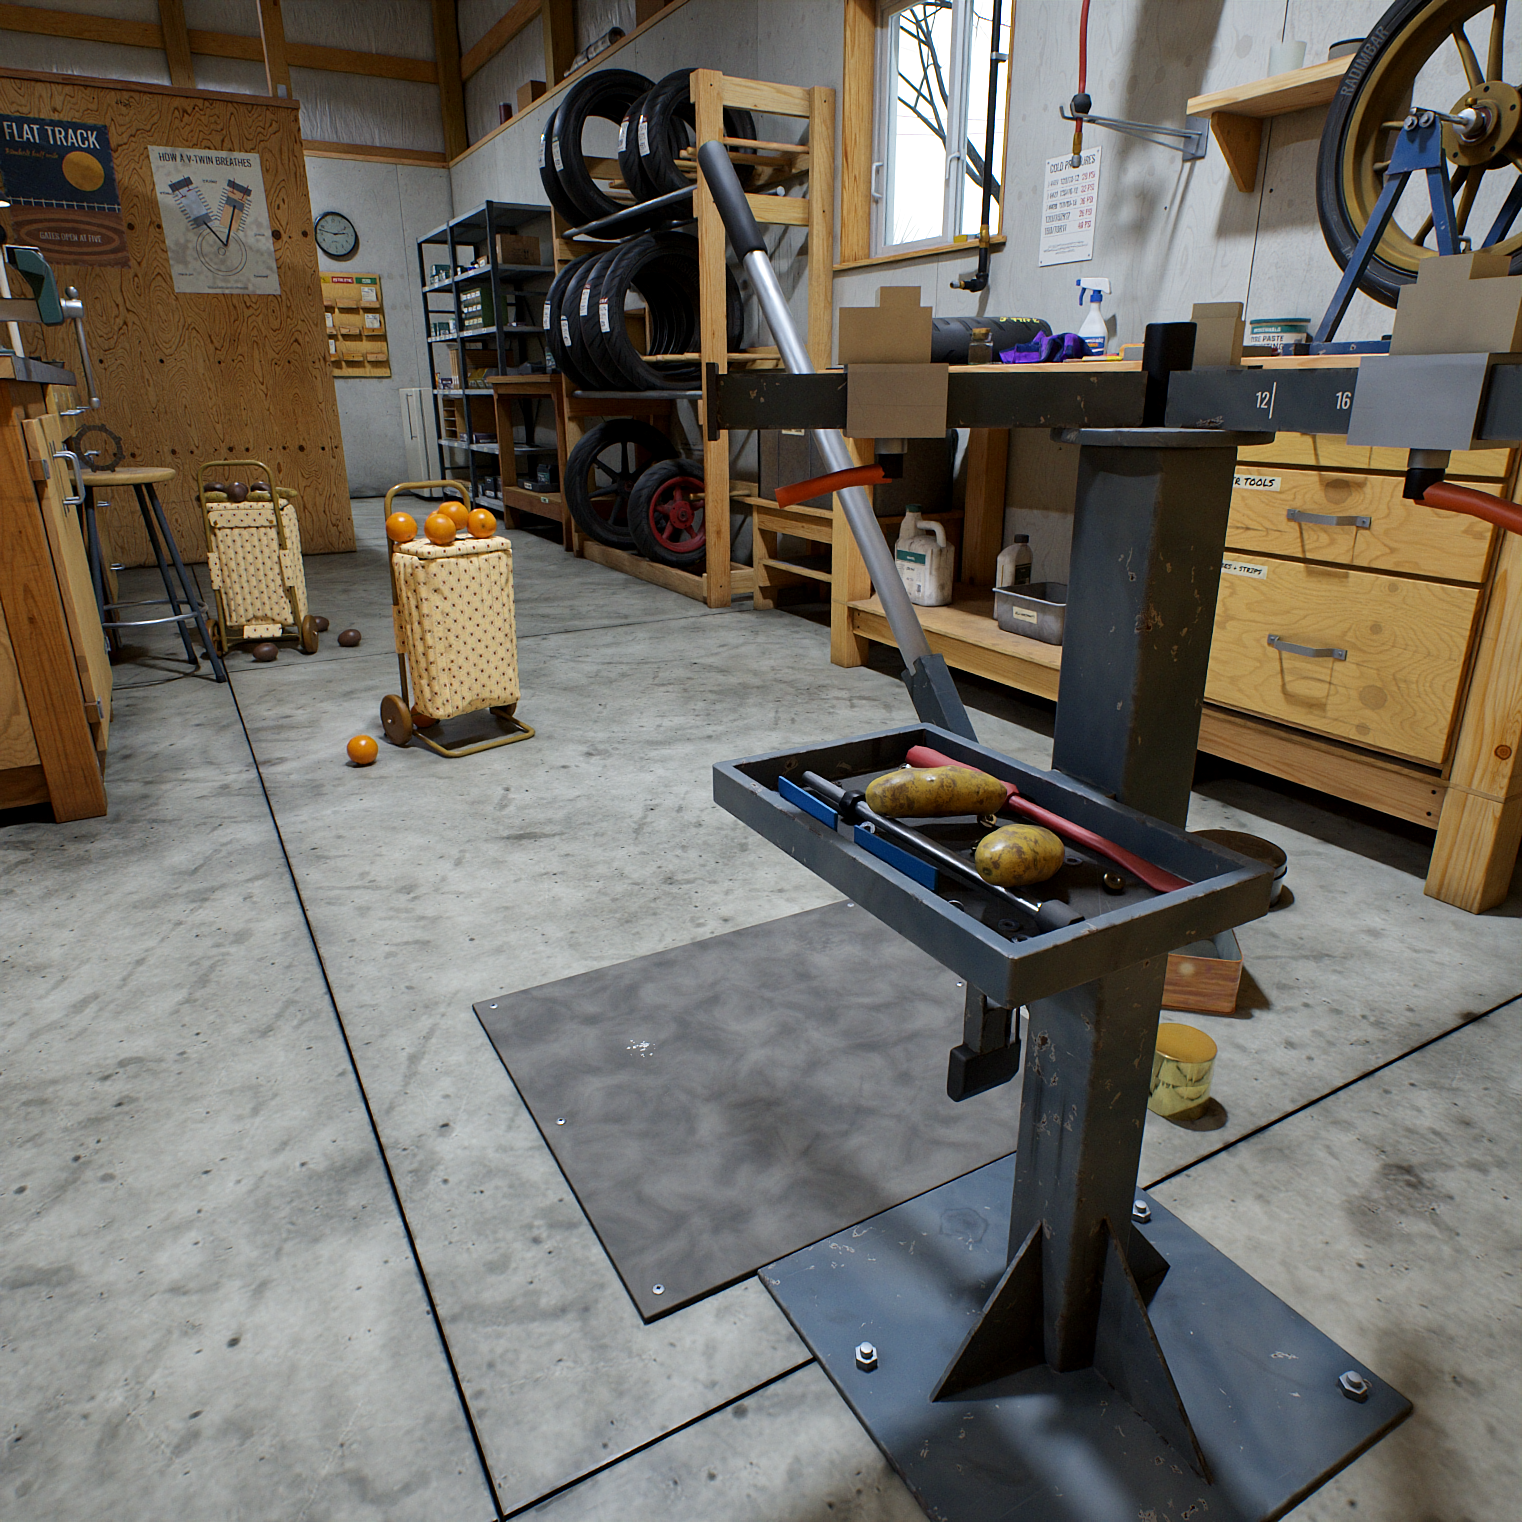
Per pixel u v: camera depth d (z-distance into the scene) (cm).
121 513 509.2
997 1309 91.4
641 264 430.2
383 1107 129.4
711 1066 135.5
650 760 249.0
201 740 265.3
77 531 254.2
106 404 494.0
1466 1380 93.1
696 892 183.9
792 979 155.3
